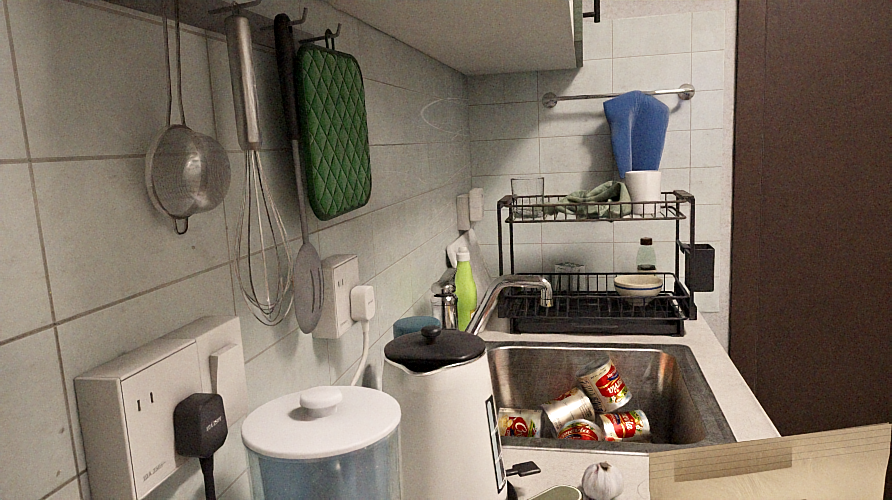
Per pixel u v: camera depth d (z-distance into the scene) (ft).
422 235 4.169
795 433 6.103
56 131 1.288
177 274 1.663
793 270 5.860
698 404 3.428
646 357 4.347
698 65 5.429
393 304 3.522
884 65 5.431
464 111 5.699
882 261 5.691
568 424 3.418
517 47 4.166
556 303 4.730
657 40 5.464
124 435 1.317
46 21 1.268
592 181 5.777
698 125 5.509
